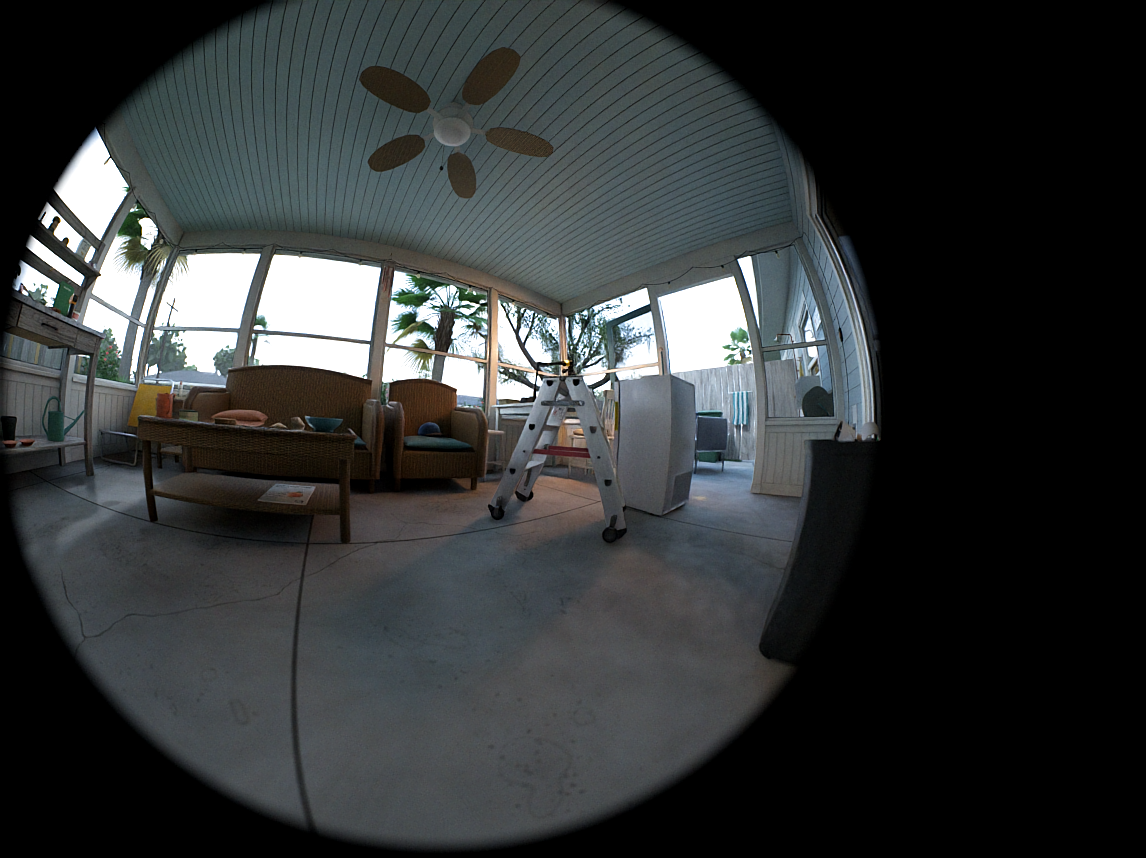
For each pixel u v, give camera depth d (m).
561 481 2.233
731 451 2.638
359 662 0.341
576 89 0.530
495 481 2.237
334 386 2.127
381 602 0.566
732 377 2.678
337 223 2.015
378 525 1.118
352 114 0.852
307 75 0.455
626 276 2.376
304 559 0.714
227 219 1.561
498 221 1.977
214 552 0.572
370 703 0.241
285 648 0.323
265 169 1.142
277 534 0.842
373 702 0.244
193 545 0.553
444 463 1.821
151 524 0.528
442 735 0.183
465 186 1.330
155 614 0.208
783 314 1.424
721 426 2.037
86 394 0.515
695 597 0.378
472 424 1.987
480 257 2.610
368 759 0.118
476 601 0.597
